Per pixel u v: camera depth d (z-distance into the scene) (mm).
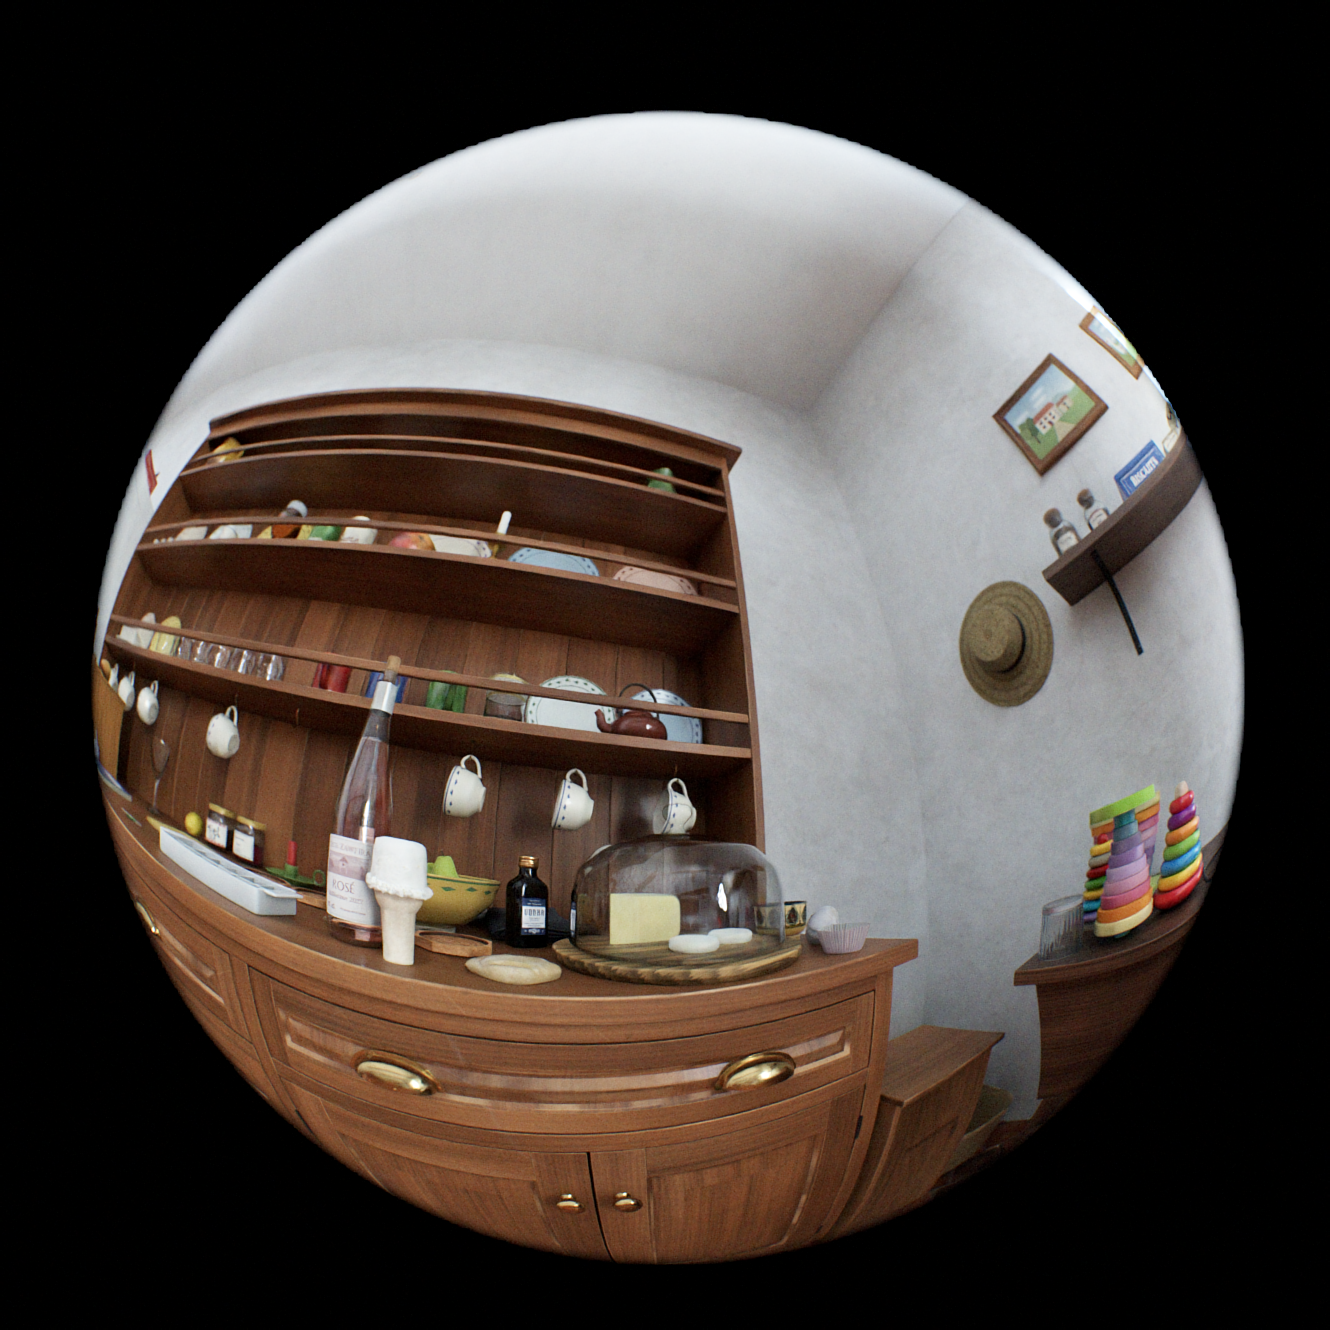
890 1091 357
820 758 1171
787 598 1385
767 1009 368
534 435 1112
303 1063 162
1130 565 547
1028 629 895
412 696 853
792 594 1403
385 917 305
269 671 722
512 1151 209
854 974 389
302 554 677
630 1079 300
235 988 162
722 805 902
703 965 384
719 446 1174
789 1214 196
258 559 650
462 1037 267
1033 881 755
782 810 1065
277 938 214
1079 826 661
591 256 1209
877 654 1444
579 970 398
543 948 531
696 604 932
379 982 244
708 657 1097
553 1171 206
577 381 1578
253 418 690
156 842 195
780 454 1819
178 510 582
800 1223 172
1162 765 434
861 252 1091
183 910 159
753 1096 314
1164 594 439
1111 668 631
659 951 449
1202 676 310
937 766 1203
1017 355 747
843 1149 282
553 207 883
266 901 261
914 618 1384
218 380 792
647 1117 276
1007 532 977
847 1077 346
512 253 1105
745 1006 342
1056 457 726
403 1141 162
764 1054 341
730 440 1718
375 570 769
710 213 988
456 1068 251
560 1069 282
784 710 1193
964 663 1138
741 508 1509
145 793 387
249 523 615
